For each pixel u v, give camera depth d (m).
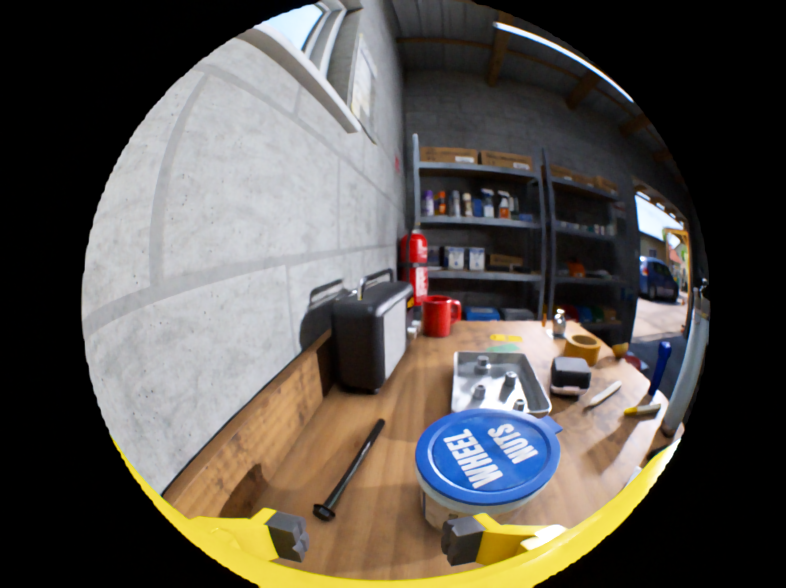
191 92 0.081
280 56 0.169
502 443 0.189
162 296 0.135
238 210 0.227
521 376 0.464
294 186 0.344
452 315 2.042
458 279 2.347
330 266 0.519
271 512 0.056
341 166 0.535
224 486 0.143
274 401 0.267
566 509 0.147
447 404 0.403
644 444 0.167
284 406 0.288
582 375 0.347
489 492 0.137
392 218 1.346
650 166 1.526
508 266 2.133
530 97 1.759
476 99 1.886
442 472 0.165
